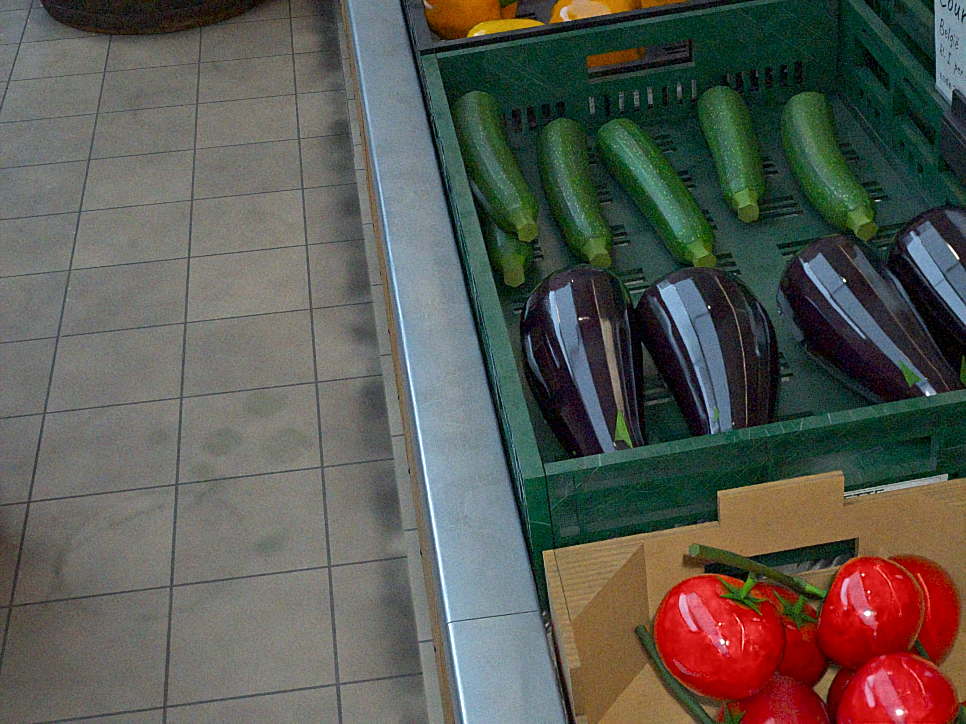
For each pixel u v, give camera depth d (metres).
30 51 3.238
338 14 3.332
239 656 1.763
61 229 2.603
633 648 0.852
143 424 2.138
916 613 0.745
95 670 1.754
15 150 2.857
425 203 1.245
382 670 1.735
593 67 1.385
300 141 2.837
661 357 1.014
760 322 1.001
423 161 1.306
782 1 1.336
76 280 2.464
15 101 3.035
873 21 1.281
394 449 2.067
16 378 2.244
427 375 1.047
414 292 1.135
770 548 0.837
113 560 1.908
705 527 0.824
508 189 1.183
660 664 0.795
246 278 2.446
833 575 0.780
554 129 1.314
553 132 1.310
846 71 1.360
